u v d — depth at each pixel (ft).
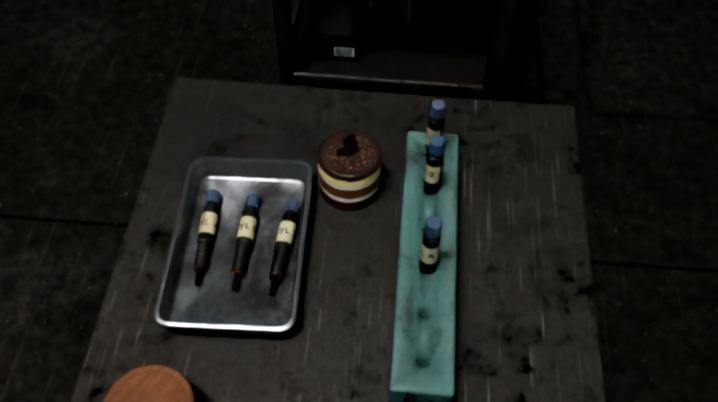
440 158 3.031
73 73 7.786
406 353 2.773
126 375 2.683
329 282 3.174
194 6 8.461
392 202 3.430
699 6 8.738
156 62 7.918
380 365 2.961
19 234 6.609
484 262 3.256
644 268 6.604
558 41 8.307
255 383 2.901
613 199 7.041
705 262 6.661
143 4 8.454
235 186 3.439
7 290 6.281
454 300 2.914
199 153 3.564
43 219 6.731
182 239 3.212
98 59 7.918
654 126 7.603
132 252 3.230
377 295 3.144
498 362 2.984
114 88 7.679
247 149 3.587
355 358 2.975
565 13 8.590
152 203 3.385
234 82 3.846
